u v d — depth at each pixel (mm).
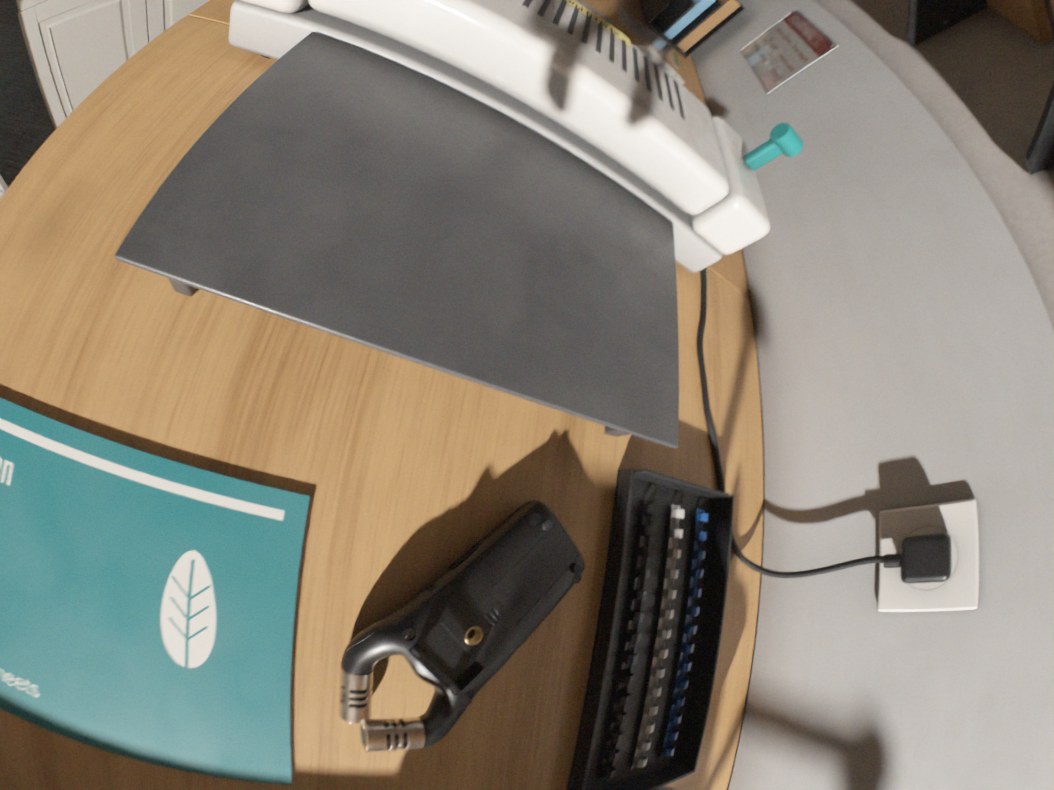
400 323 159
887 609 218
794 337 380
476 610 166
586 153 259
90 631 82
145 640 97
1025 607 129
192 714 97
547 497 228
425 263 171
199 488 130
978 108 206
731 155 290
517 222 207
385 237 163
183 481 126
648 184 277
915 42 257
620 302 237
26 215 84
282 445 158
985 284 208
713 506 305
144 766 73
